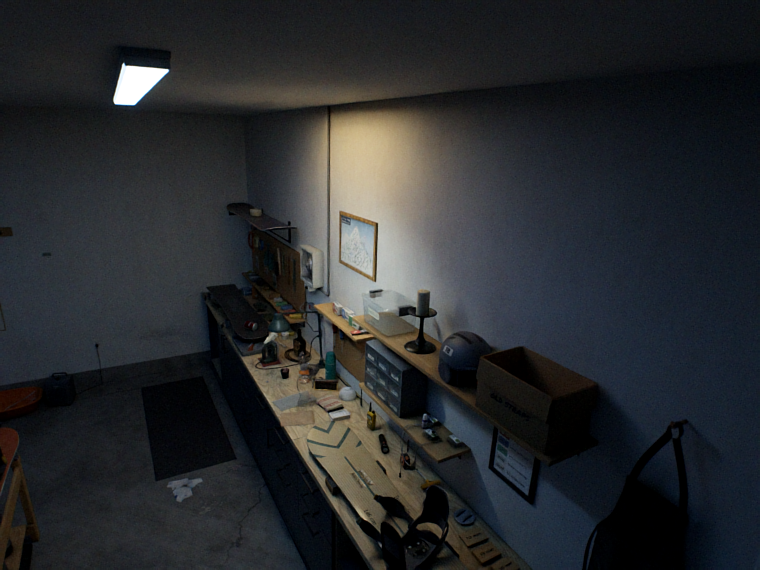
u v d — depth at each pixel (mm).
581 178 1490
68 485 3459
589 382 1532
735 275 1139
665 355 1320
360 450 2517
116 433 4103
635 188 1338
